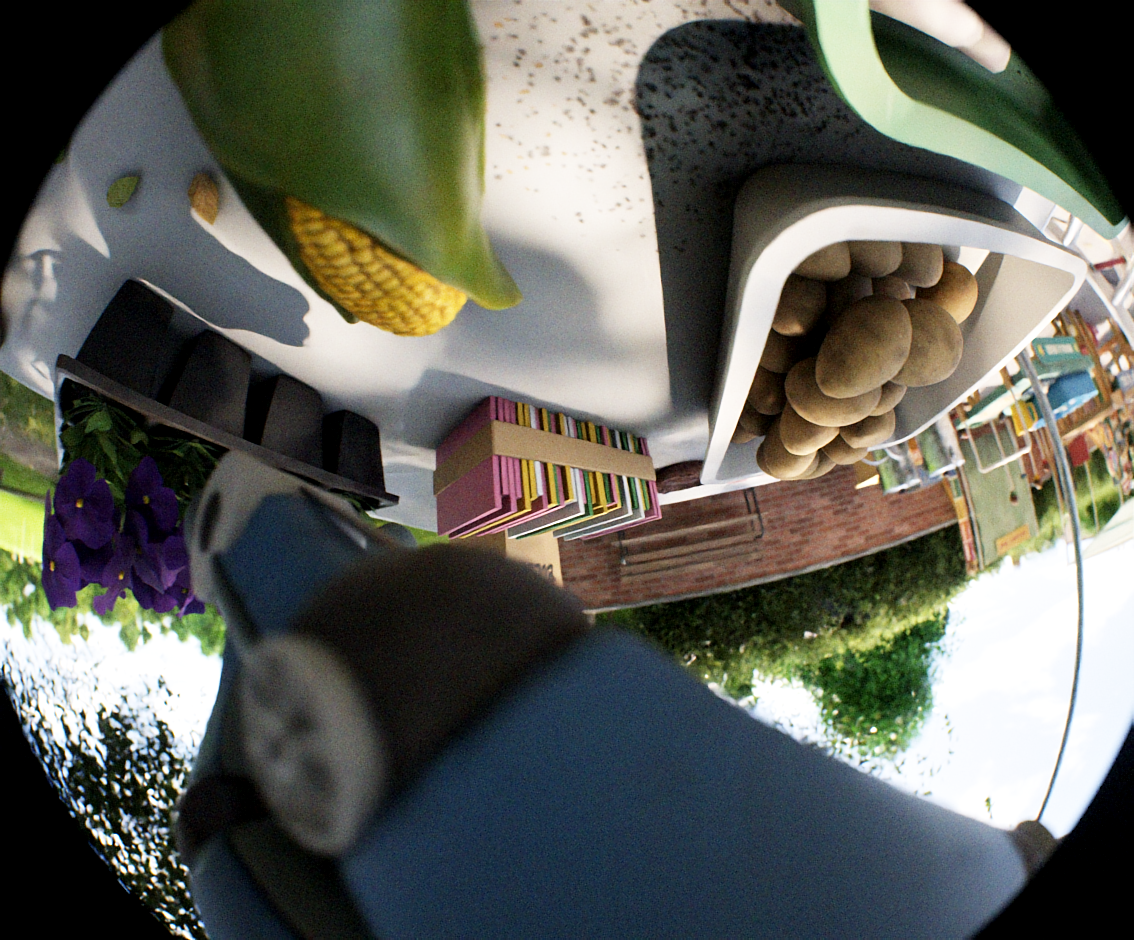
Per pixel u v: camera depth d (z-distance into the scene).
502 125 0.075
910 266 0.089
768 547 3.493
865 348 0.097
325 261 0.056
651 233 0.122
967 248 0.093
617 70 0.060
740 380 0.131
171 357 0.110
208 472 0.123
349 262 0.058
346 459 0.195
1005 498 2.257
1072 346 0.559
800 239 0.066
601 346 0.192
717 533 3.675
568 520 0.269
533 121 0.075
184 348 0.110
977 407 1.093
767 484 3.662
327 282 0.065
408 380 0.194
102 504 0.052
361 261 0.059
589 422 0.280
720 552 3.417
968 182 0.060
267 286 0.104
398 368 0.181
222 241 0.075
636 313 0.169
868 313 0.095
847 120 0.061
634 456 0.304
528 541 0.442
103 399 0.057
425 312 0.086
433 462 0.316
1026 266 0.064
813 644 3.502
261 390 0.154
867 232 0.059
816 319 0.118
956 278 0.099
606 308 0.163
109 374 0.054
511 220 0.110
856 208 0.053
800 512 3.484
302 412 0.166
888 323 0.090
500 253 0.124
